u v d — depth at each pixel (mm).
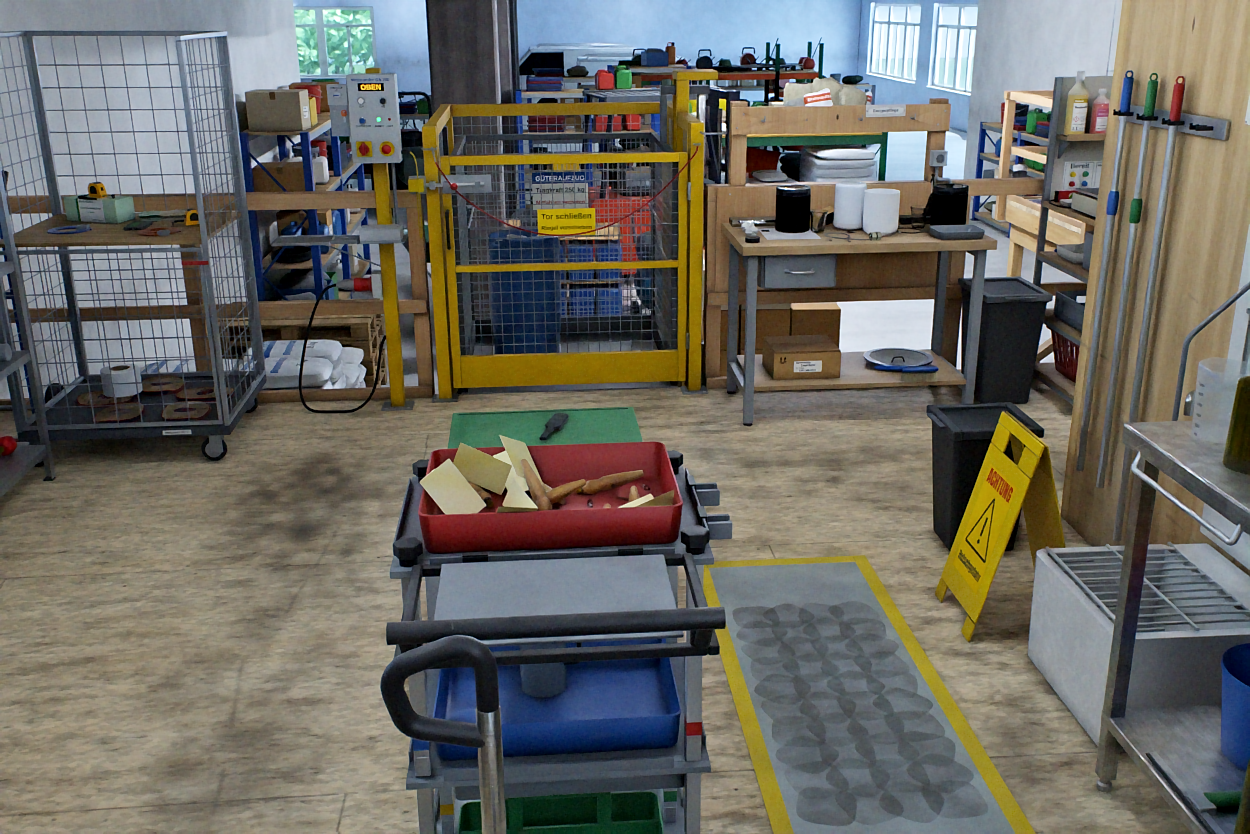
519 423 3888
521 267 5497
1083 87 5366
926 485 4618
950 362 5882
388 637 1478
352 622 3629
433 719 1348
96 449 5055
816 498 4504
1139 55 3679
